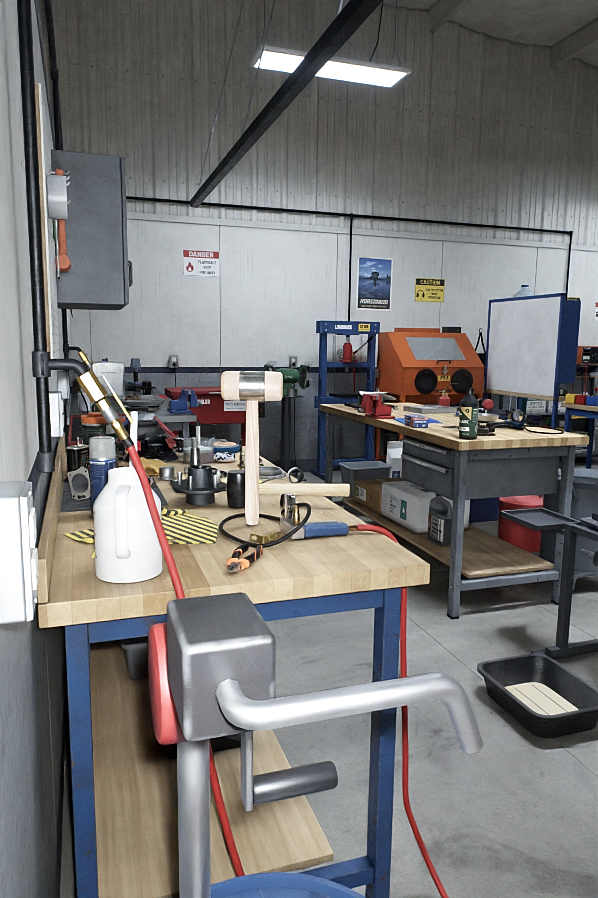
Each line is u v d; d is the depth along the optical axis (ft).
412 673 8.927
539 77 23.310
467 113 22.679
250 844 4.978
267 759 5.996
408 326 23.155
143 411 13.738
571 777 6.815
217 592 3.971
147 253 20.043
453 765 6.985
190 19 19.395
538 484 11.047
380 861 4.846
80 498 6.103
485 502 14.735
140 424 9.611
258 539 4.823
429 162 22.512
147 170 19.720
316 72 8.953
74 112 18.871
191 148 19.941
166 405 15.075
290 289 21.616
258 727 1.341
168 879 4.645
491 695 8.284
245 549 4.581
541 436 10.710
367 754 7.153
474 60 22.466
